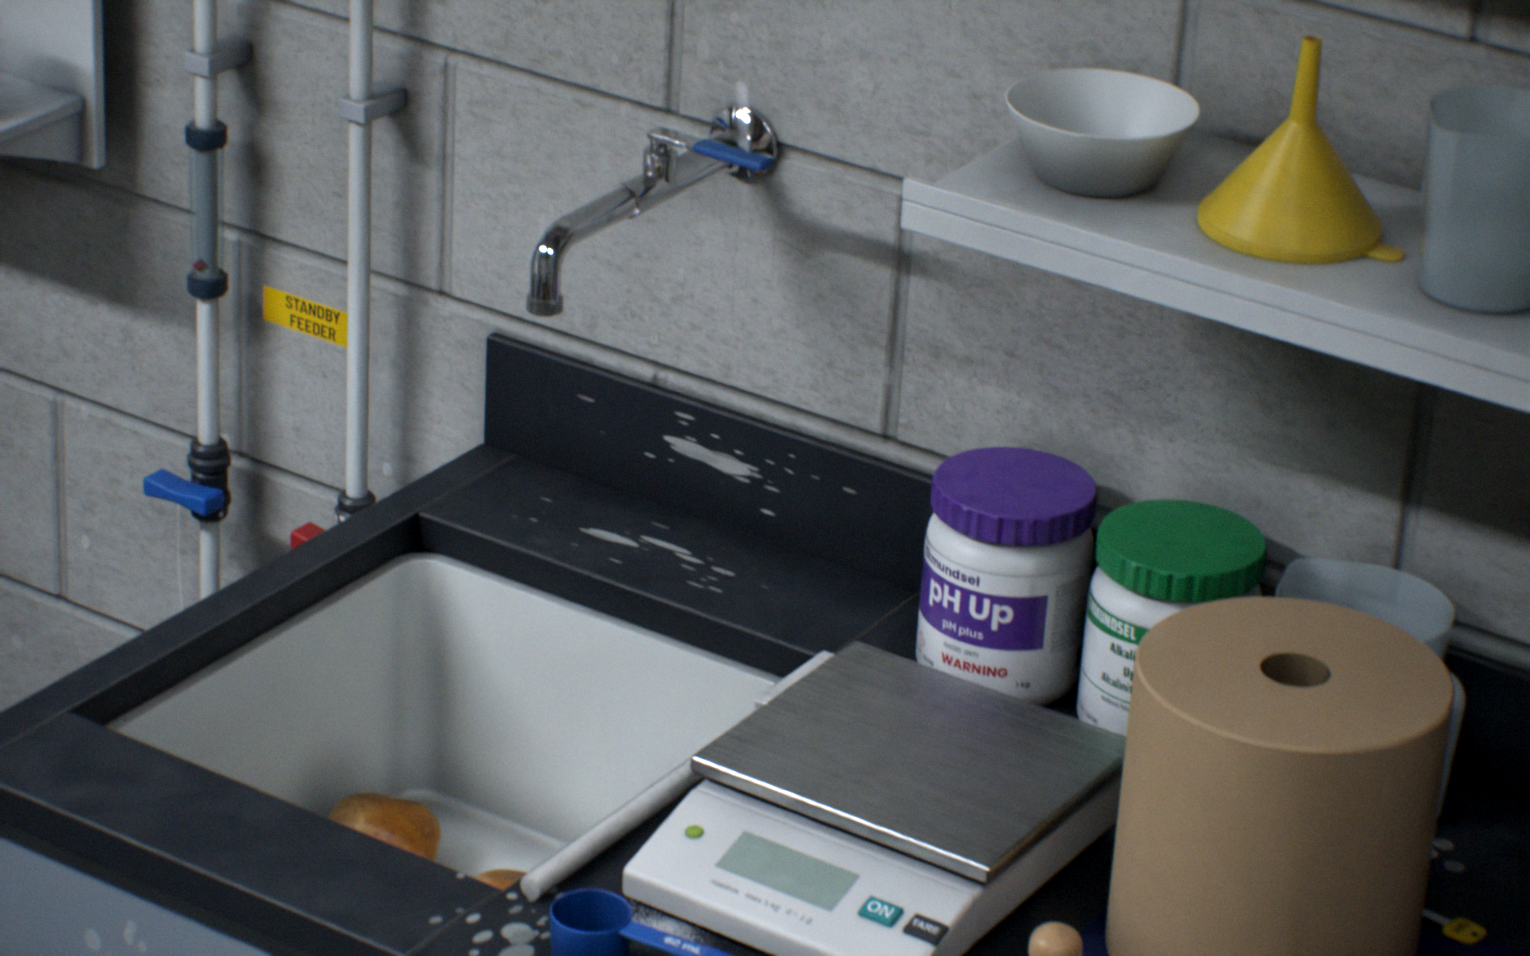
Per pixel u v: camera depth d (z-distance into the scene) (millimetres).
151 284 3202
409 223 3025
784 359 2871
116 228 3202
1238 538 2630
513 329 3008
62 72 3110
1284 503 2677
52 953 2614
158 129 3137
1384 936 2352
